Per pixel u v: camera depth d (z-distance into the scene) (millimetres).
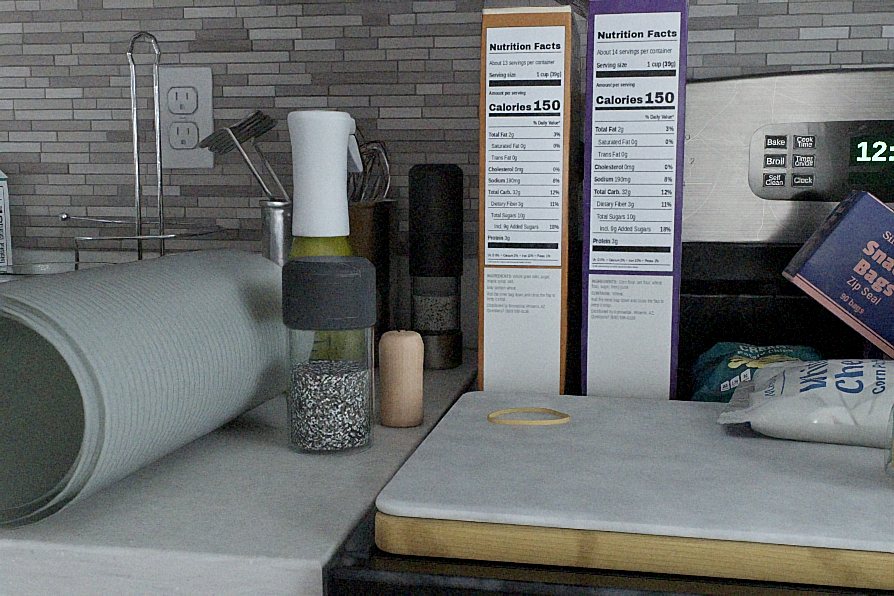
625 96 762
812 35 1036
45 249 1220
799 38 1040
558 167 779
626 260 776
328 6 1122
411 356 773
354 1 1117
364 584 498
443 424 692
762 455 621
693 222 1002
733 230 997
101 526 565
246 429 776
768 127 978
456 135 1114
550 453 623
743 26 1046
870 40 1027
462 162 1117
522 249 790
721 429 683
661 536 499
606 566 500
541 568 506
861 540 482
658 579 491
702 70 1060
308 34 1131
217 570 523
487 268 797
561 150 777
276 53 1138
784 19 1039
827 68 1037
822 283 822
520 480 568
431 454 619
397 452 713
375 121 1129
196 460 693
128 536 549
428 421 801
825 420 640
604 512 516
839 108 966
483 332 804
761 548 487
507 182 786
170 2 1153
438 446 637
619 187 771
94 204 1202
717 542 492
